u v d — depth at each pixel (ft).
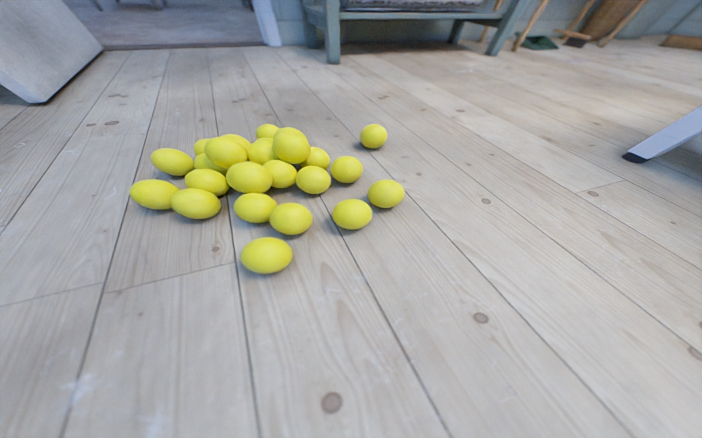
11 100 2.010
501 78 2.960
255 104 2.130
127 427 0.623
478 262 1.025
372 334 0.805
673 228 1.212
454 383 0.716
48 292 0.867
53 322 0.797
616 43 5.061
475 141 1.788
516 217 1.228
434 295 0.912
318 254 1.025
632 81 3.069
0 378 0.686
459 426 0.648
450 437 0.631
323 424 0.641
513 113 2.191
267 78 2.646
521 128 1.973
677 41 4.844
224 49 3.504
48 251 0.989
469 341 0.800
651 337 0.830
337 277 0.951
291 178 1.180
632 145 1.830
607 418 0.671
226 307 0.852
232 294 0.886
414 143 1.734
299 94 2.339
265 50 3.549
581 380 0.733
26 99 1.874
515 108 2.279
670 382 0.737
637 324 0.860
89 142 1.590
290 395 0.682
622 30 5.293
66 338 0.764
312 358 0.749
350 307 0.867
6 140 1.572
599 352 0.790
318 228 1.129
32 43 2.046
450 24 4.330
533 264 1.027
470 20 3.890
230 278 0.932
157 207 1.081
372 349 0.773
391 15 2.934
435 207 1.260
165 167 1.224
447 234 1.130
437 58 3.572
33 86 1.878
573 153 1.712
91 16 5.143
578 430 0.650
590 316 0.875
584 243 1.121
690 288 0.972
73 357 0.729
